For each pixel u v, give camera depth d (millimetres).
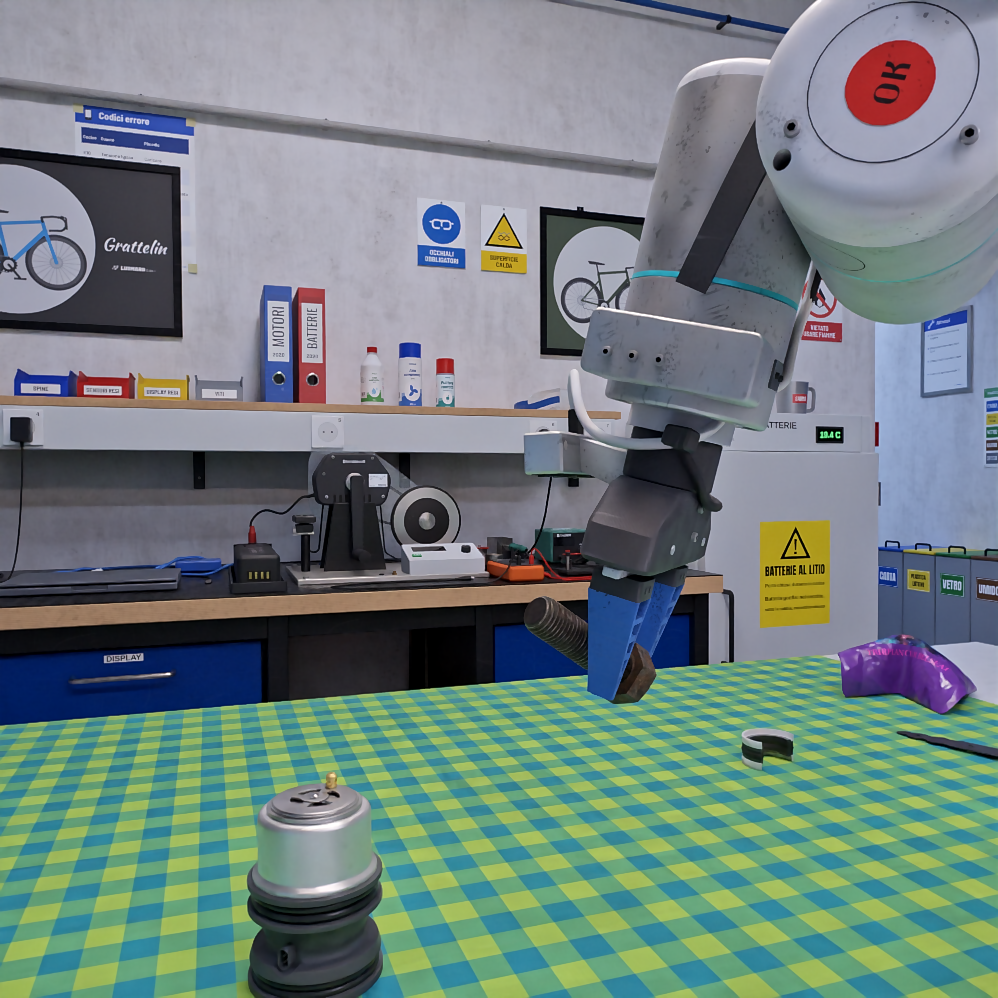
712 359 435
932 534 4836
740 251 448
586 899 674
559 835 797
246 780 951
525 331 2648
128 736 1120
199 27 2323
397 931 627
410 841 786
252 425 2131
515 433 2358
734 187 442
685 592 1977
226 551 2374
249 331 2382
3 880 711
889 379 5131
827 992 549
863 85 307
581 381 2713
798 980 563
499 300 2618
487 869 728
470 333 2590
